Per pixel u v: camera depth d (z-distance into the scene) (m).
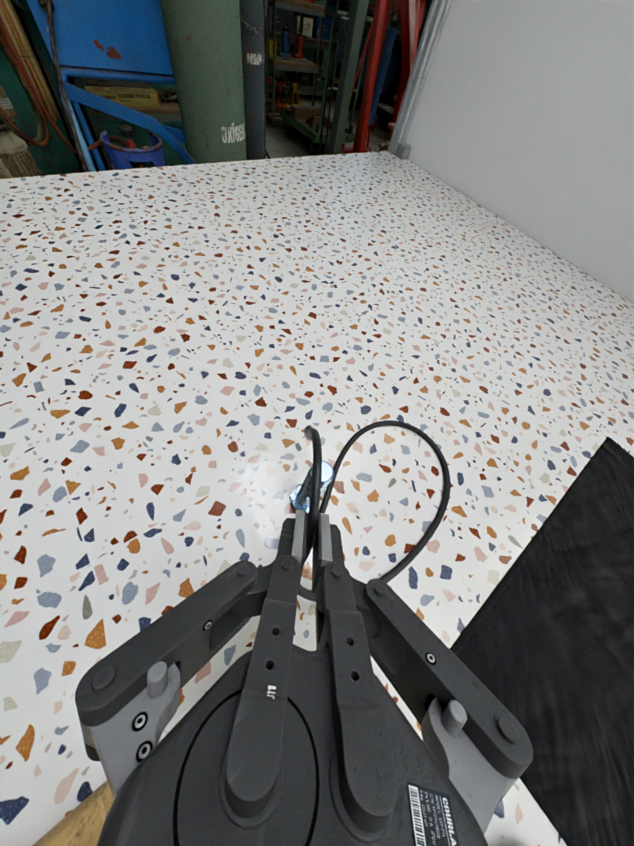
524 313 0.443
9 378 0.250
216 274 0.369
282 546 0.129
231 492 0.231
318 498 0.148
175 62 0.791
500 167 0.591
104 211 0.401
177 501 0.221
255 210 0.471
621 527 0.273
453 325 0.397
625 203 0.478
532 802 0.167
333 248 0.449
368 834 0.053
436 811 0.057
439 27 0.558
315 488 0.148
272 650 0.077
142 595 0.188
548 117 0.504
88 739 0.067
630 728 0.192
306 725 0.067
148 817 0.051
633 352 0.438
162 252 0.375
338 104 1.185
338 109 1.195
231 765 0.054
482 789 0.066
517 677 0.197
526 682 0.197
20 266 0.321
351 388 0.308
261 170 0.555
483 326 0.407
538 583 0.233
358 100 4.286
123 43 0.921
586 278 0.546
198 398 0.271
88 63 0.920
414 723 0.177
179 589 0.193
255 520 0.223
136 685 0.071
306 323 0.349
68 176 0.433
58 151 1.663
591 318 0.470
